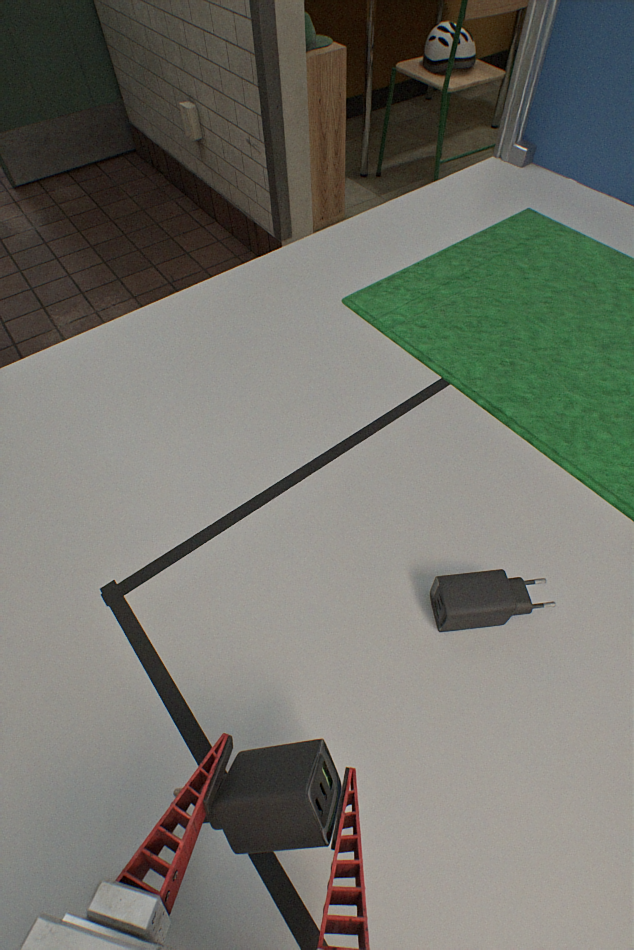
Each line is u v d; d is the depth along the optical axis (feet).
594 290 1.975
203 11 5.256
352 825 0.772
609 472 1.469
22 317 6.378
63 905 0.943
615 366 1.725
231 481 1.501
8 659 1.211
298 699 1.143
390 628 1.232
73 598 1.298
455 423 1.611
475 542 1.363
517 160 2.608
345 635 1.225
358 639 1.218
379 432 1.597
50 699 1.156
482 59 10.670
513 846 0.978
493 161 2.669
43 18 7.281
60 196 8.220
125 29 7.000
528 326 1.857
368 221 2.346
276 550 1.364
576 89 2.307
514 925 0.911
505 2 5.903
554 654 1.187
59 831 1.010
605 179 2.405
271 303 2.001
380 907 0.930
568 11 2.179
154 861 0.688
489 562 1.328
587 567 1.312
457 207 2.400
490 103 10.032
